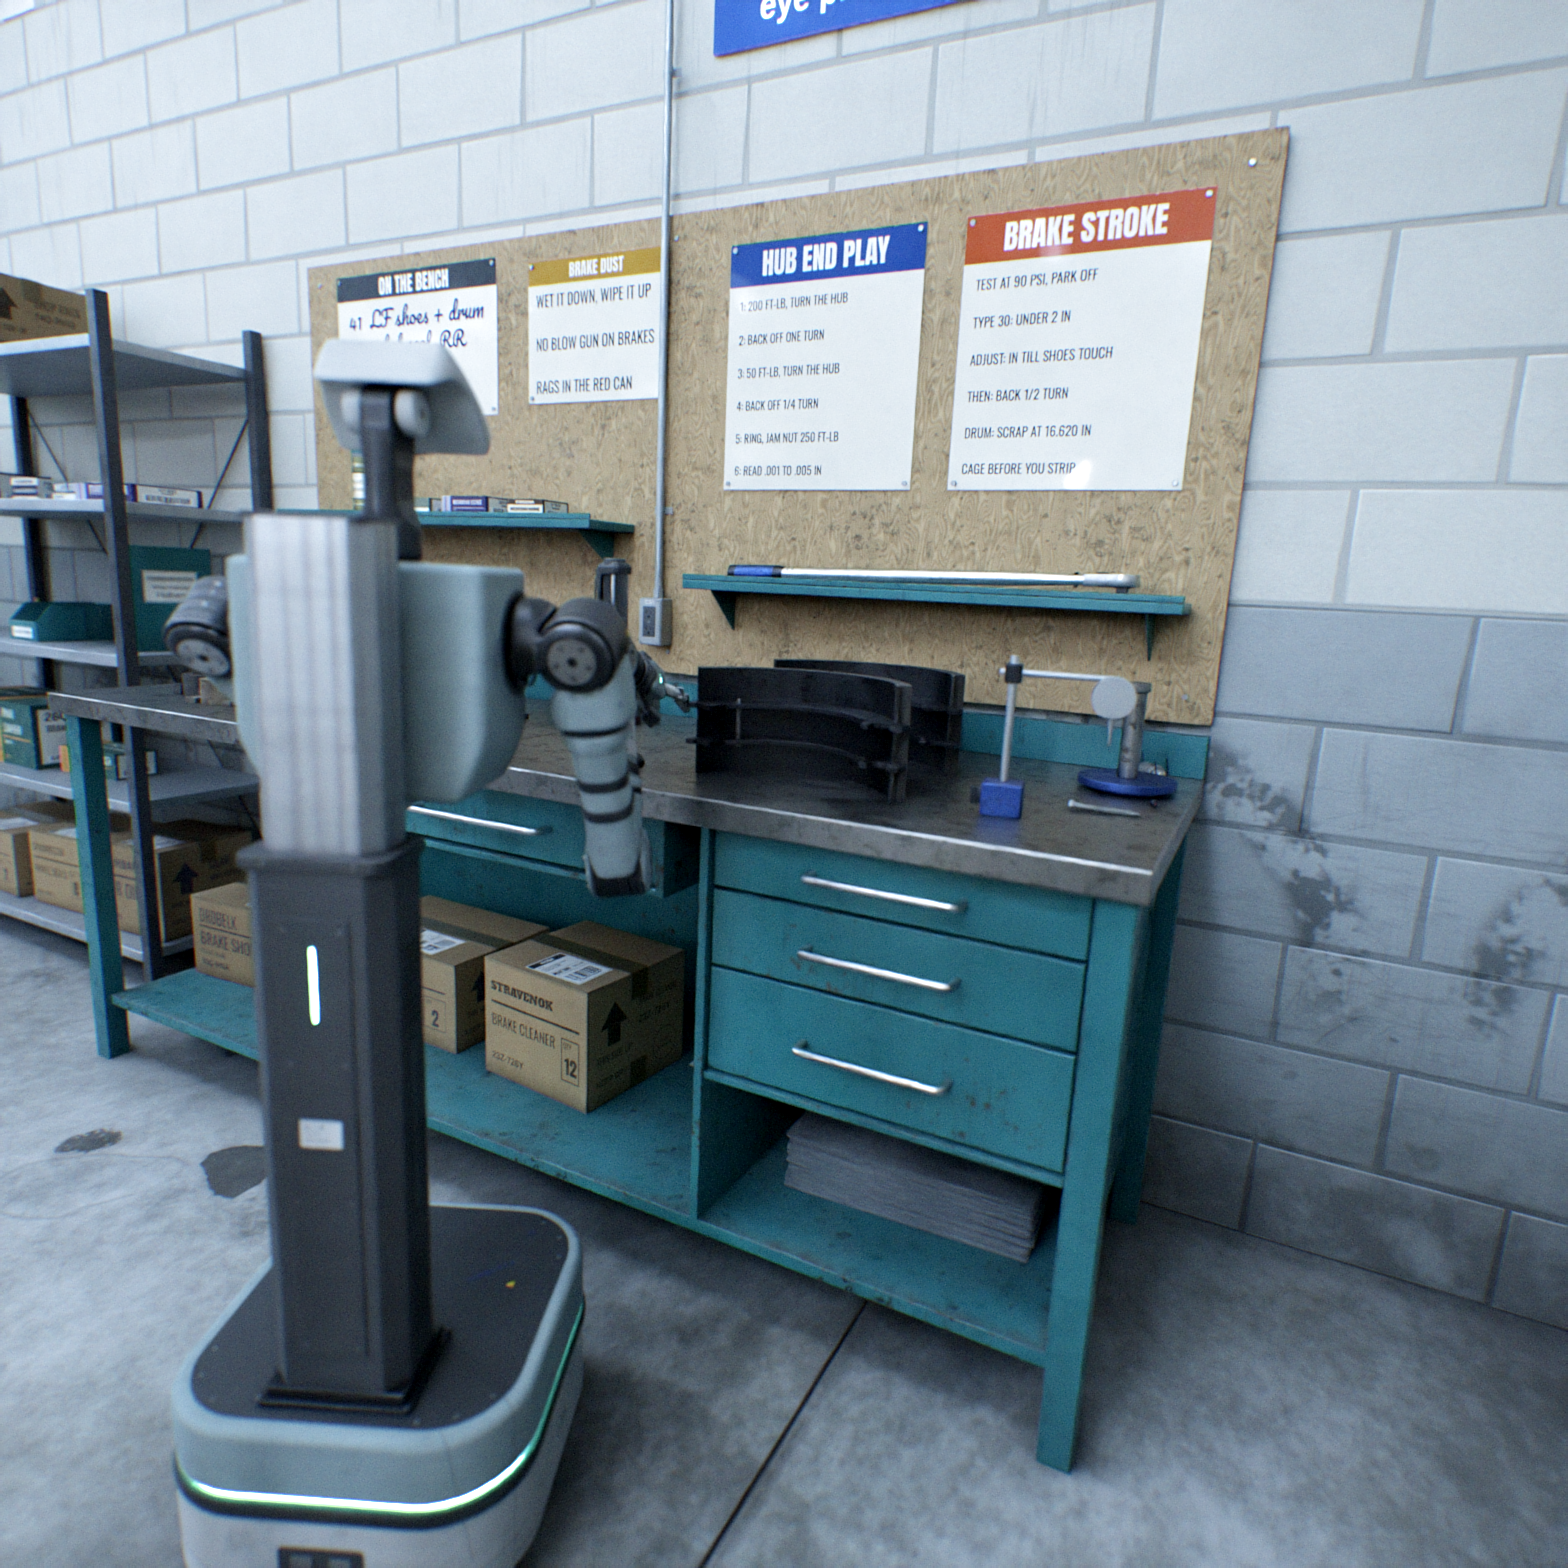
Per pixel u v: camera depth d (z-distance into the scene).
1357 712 1.717
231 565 1.078
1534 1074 1.682
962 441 1.930
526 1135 1.873
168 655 2.709
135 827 2.670
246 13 2.648
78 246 3.125
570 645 1.144
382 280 2.541
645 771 1.651
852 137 1.963
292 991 1.040
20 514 3.067
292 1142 1.075
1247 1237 1.934
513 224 2.363
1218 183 1.671
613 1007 1.974
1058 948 1.302
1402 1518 1.350
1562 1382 1.605
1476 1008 1.705
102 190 3.028
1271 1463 1.427
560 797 1.592
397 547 1.137
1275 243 1.667
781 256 2.041
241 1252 1.758
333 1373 1.133
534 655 1.150
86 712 2.173
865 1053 1.460
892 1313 1.686
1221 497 1.742
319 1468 1.101
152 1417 1.414
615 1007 1.979
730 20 2.030
